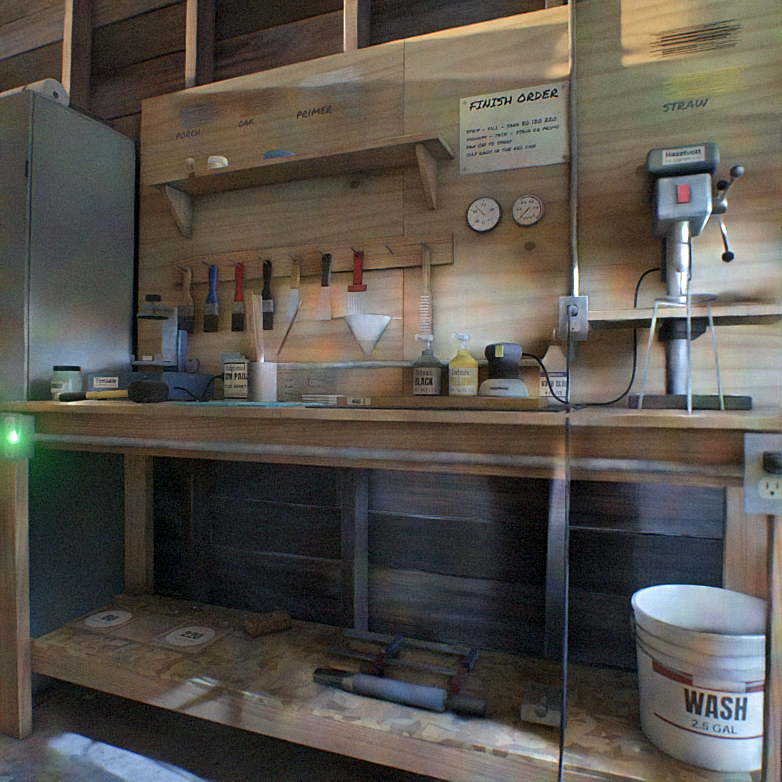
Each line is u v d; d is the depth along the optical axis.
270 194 1.893
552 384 1.452
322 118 1.826
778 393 1.382
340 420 1.113
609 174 1.521
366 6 1.843
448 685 1.323
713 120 1.432
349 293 1.790
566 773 1.034
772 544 0.894
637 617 1.131
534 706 1.170
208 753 1.463
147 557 1.921
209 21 2.067
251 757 1.450
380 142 1.593
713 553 1.521
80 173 1.867
